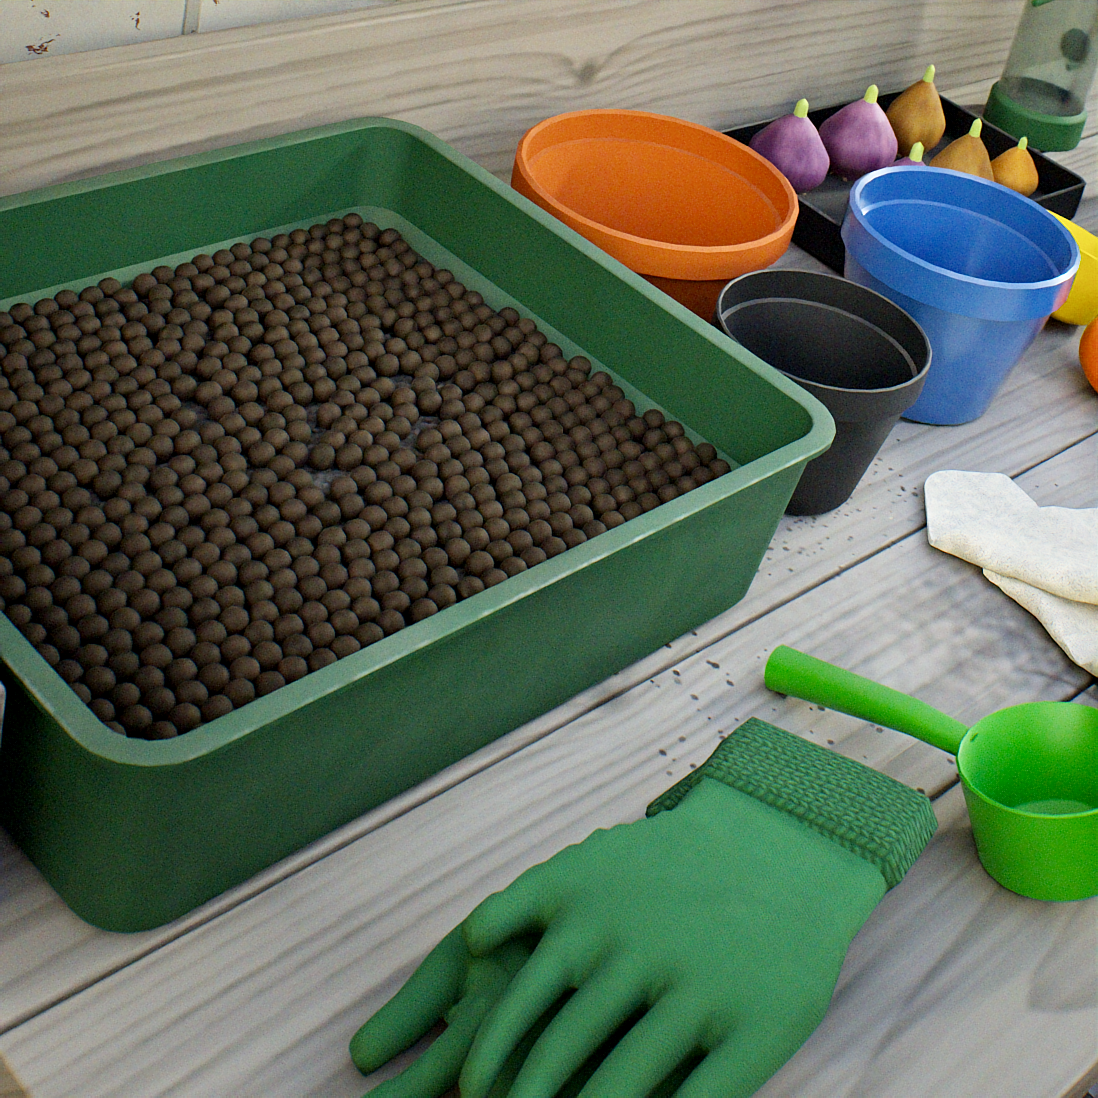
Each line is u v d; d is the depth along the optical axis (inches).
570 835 27.53
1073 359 43.41
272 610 27.15
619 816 28.06
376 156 37.97
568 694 29.60
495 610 25.91
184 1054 23.09
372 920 25.44
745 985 22.83
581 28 42.54
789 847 25.98
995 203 41.35
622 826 25.69
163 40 34.94
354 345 33.66
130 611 26.46
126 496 28.70
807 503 35.34
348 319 34.15
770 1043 22.35
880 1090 24.87
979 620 34.11
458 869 26.52
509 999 22.29
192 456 29.95
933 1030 25.91
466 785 27.92
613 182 41.91
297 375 32.34
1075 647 33.51
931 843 28.99
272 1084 23.00
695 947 23.10
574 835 27.54
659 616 30.55
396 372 33.45
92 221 33.44
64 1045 22.84
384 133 37.86
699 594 31.25
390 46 38.43
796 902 24.79
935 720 29.43
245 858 25.00
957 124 52.14
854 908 25.27
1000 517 36.66
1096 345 41.30
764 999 22.77
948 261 41.75
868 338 37.15
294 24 36.83
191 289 34.22
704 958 22.98
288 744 24.26
